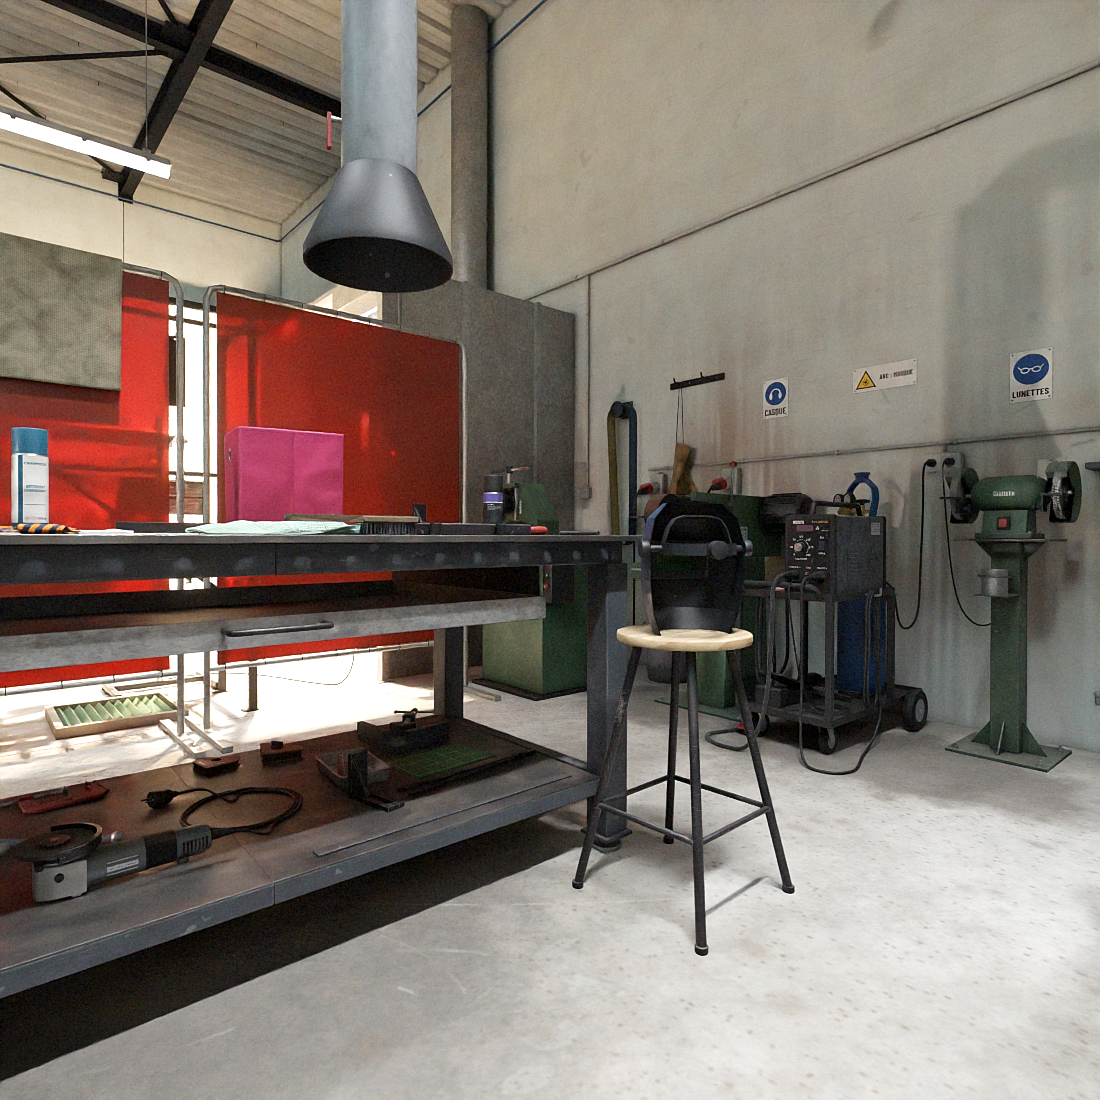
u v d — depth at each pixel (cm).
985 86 298.8
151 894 123.4
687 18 420.3
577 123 495.0
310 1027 118.6
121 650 110.9
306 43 597.8
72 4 539.8
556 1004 124.6
